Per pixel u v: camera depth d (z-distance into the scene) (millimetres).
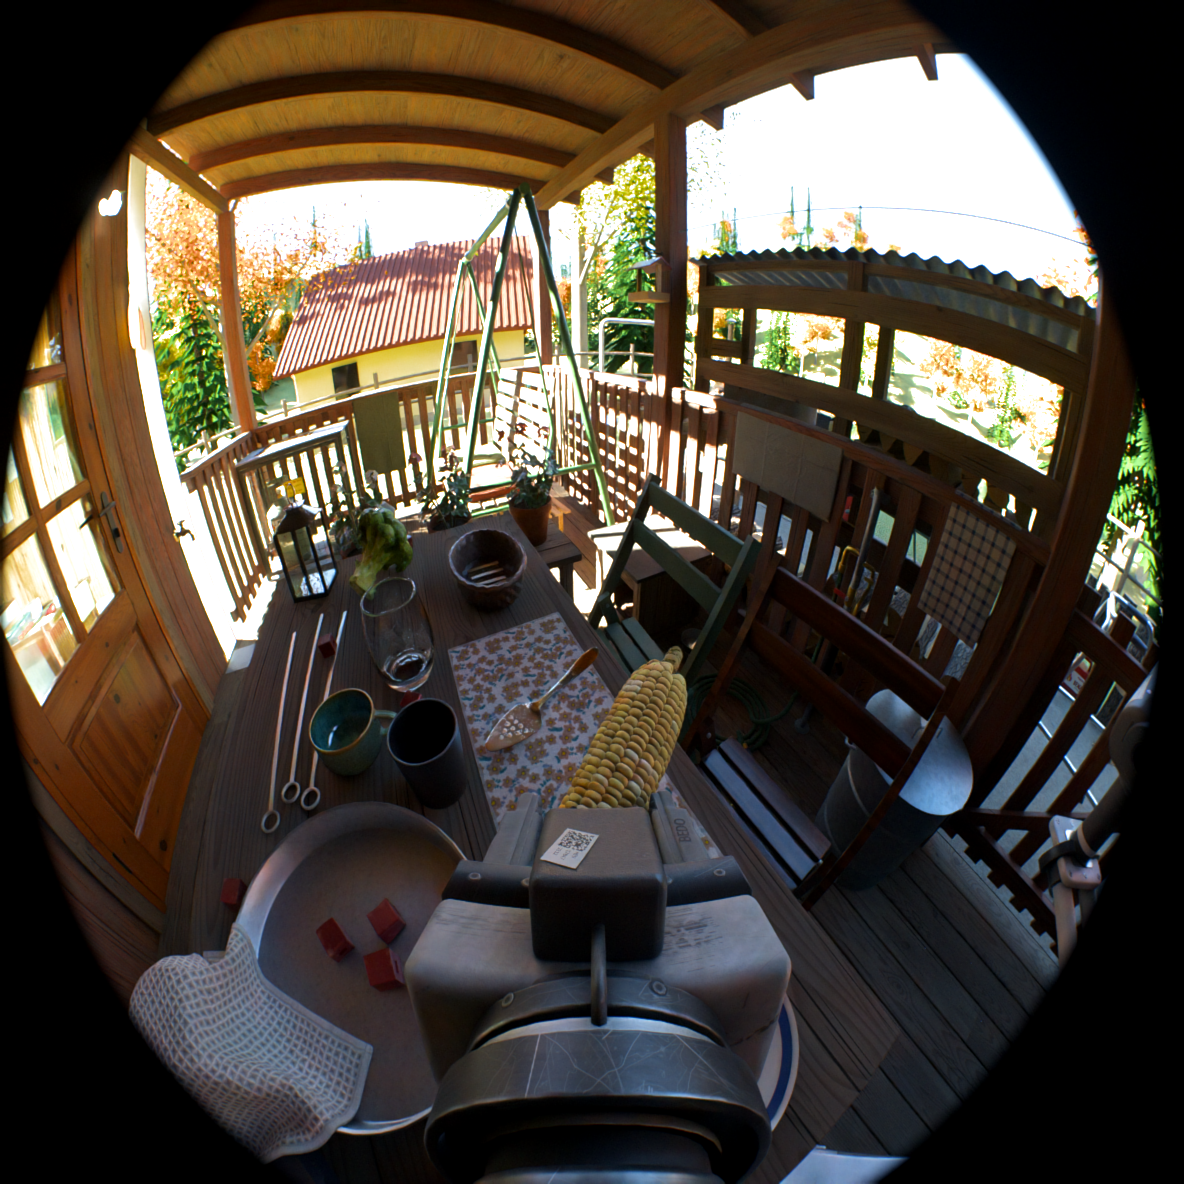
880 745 476
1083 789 333
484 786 429
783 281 1395
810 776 1163
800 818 645
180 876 678
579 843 84
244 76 549
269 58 541
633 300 1575
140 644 852
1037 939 364
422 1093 165
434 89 1110
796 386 1224
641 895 68
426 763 352
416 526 2908
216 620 1547
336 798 392
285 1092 106
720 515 1634
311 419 2414
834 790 912
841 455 1020
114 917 326
